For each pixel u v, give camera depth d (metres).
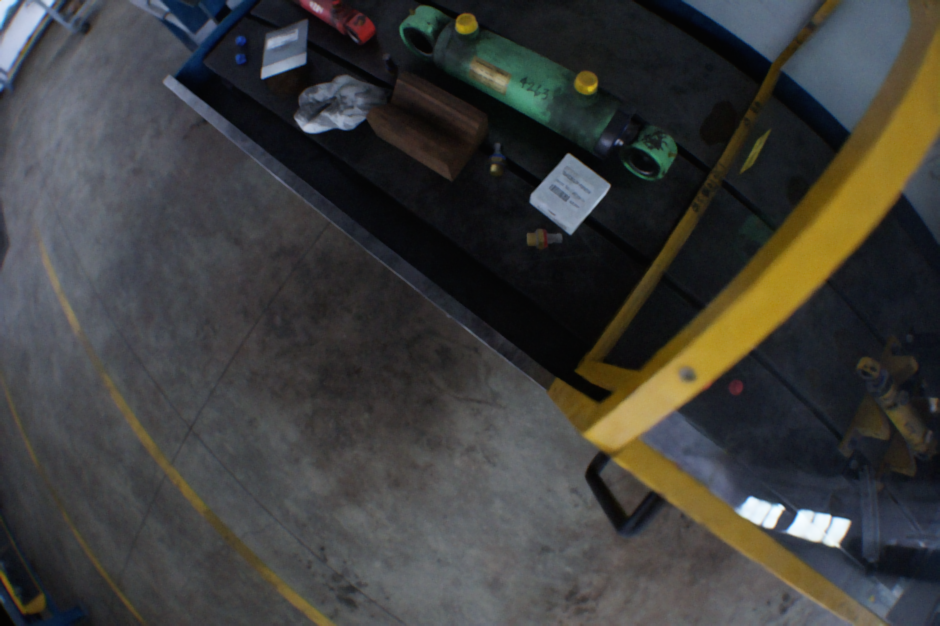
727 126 0.566
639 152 0.502
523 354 0.531
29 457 1.522
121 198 1.611
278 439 1.411
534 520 1.313
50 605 1.094
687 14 0.616
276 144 0.701
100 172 1.655
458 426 1.370
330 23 0.612
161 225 1.562
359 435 1.391
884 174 0.115
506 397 1.369
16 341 1.618
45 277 1.628
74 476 1.473
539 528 1.308
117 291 1.550
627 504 1.294
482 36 0.515
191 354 1.478
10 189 1.805
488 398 1.373
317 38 0.642
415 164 0.595
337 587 1.329
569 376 0.615
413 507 1.348
